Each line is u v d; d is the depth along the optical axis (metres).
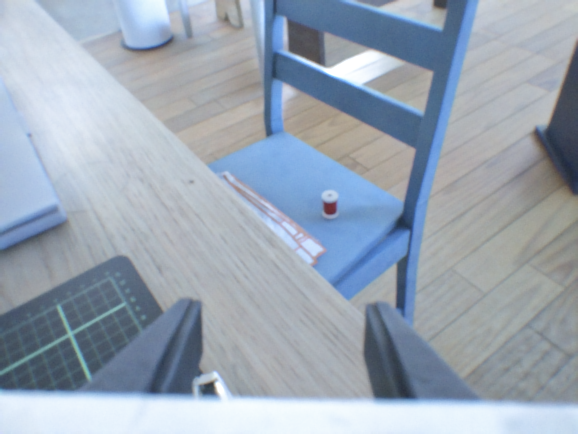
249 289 0.342
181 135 1.878
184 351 0.082
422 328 1.150
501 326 1.135
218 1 2.687
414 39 0.663
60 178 0.462
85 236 0.398
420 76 2.065
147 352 0.075
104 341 0.315
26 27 0.788
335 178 0.895
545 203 1.428
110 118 0.540
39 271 0.372
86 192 0.442
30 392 0.292
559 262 1.260
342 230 0.793
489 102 1.866
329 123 1.851
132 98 0.570
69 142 0.509
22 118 0.507
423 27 0.645
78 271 0.369
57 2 3.272
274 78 0.951
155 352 0.075
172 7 2.989
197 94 2.115
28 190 0.411
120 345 0.312
